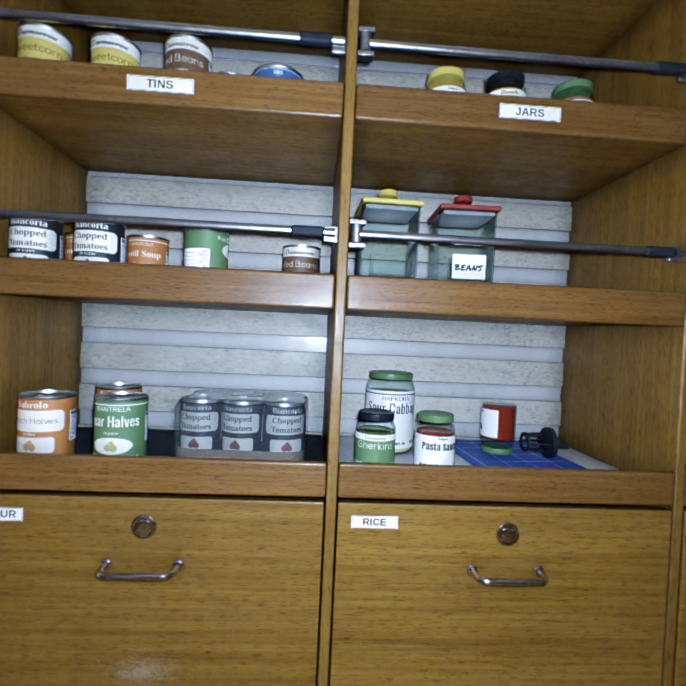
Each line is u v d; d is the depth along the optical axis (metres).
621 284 0.889
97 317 1.017
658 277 0.794
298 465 0.701
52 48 0.713
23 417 0.725
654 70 0.725
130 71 0.674
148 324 1.024
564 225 1.074
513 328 1.072
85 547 0.686
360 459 0.774
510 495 0.722
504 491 0.721
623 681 0.739
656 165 0.810
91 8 0.911
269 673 0.706
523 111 0.709
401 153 0.833
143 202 1.018
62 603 0.685
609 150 0.780
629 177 0.880
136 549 0.690
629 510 0.734
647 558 0.737
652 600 0.739
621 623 0.737
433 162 0.869
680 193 0.754
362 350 1.065
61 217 0.674
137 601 0.692
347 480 0.706
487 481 0.719
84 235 0.711
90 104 0.701
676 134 0.725
